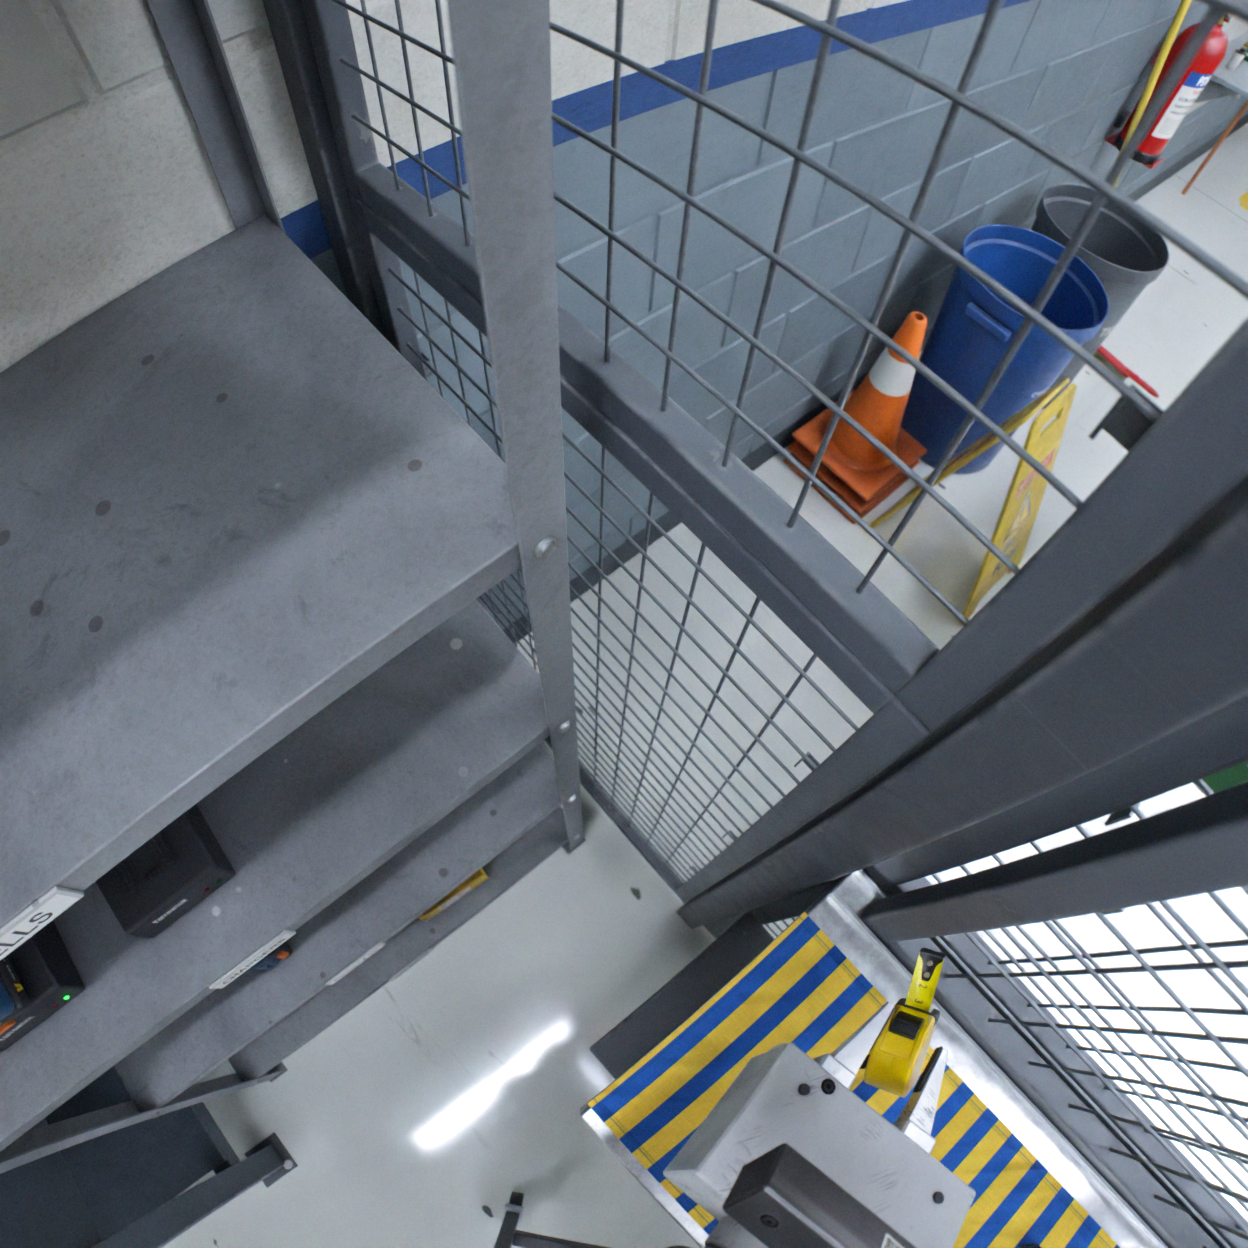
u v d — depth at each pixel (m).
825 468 1.947
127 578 0.433
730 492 0.421
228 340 0.524
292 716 0.413
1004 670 0.315
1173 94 1.704
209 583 0.433
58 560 0.437
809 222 1.257
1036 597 0.275
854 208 1.327
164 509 0.456
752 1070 0.358
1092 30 1.363
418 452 0.479
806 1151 0.309
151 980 0.646
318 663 0.414
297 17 0.448
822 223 1.296
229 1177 1.056
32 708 0.392
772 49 0.855
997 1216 0.482
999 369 0.241
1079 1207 0.483
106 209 0.498
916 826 0.442
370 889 1.047
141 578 0.433
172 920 0.666
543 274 0.289
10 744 0.381
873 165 1.241
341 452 0.478
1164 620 0.214
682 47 0.767
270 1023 0.951
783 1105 0.322
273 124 0.546
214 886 0.680
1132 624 0.226
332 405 0.496
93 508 0.455
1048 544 0.255
